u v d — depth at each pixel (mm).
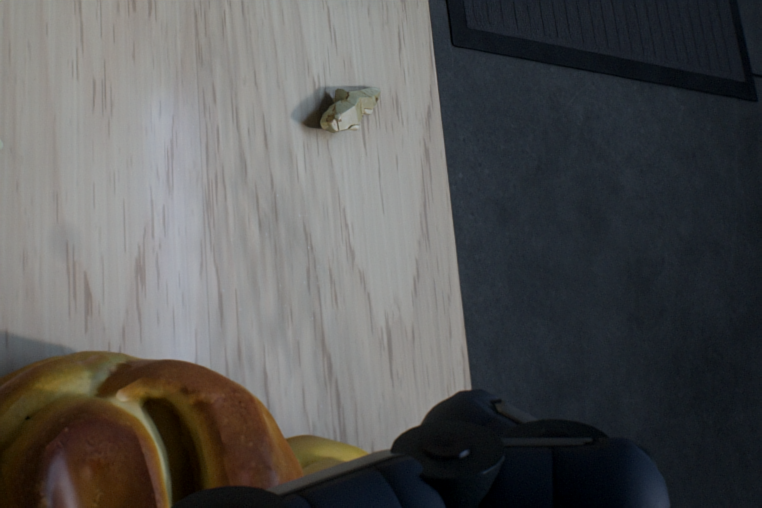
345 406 342
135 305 313
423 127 391
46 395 263
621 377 1540
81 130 319
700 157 1775
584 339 1521
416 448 160
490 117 1543
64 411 256
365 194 369
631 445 158
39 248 303
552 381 1468
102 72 328
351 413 342
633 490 153
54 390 264
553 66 1644
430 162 389
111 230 316
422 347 364
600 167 1638
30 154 309
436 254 378
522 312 1473
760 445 1659
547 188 1565
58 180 311
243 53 358
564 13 1684
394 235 371
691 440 1581
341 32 383
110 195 318
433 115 396
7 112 308
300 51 371
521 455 157
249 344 329
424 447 159
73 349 300
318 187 359
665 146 1735
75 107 320
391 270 366
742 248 1768
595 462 155
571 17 1689
